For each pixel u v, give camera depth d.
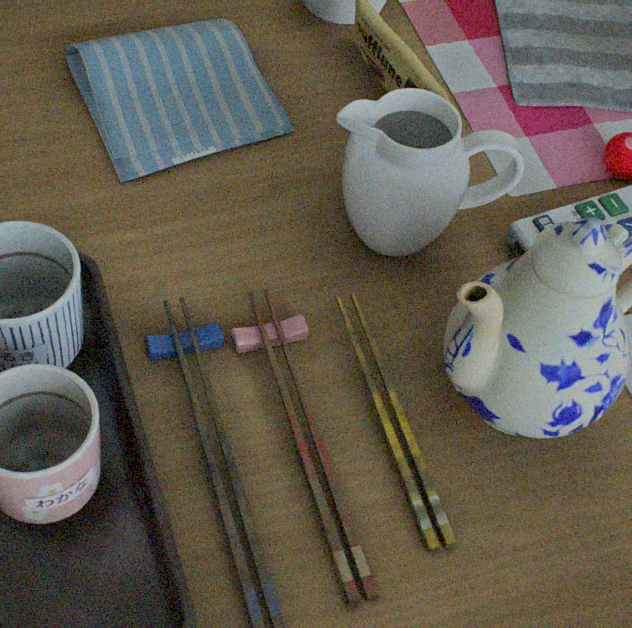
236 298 0.764
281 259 0.789
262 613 0.626
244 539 0.653
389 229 0.749
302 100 0.896
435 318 0.769
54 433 0.659
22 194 0.806
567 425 0.655
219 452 0.688
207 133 0.851
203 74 0.882
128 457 0.670
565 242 0.606
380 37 0.874
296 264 0.788
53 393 0.628
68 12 0.938
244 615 0.624
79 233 0.787
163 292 0.762
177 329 0.743
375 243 0.776
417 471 0.683
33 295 0.716
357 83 0.915
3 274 0.693
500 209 0.840
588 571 0.660
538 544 0.668
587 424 0.665
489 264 0.804
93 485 0.625
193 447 0.689
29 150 0.834
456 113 0.730
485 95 0.917
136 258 0.778
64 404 0.634
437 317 0.770
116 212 0.803
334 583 0.641
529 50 0.952
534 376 0.635
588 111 0.914
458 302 0.686
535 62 0.944
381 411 0.704
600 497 0.693
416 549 0.659
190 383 0.702
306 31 0.951
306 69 0.920
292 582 0.639
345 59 0.932
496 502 0.684
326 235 0.807
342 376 0.732
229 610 0.625
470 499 0.683
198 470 0.679
